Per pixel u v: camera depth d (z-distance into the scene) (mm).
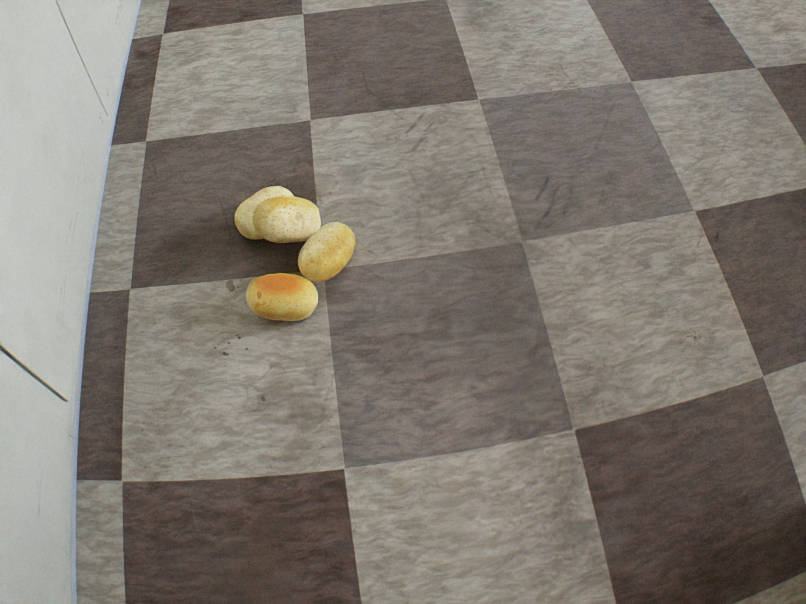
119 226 1021
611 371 836
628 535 684
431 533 708
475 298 923
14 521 482
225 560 685
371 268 962
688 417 780
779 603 586
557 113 1149
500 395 825
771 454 727
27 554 482
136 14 1377
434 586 662
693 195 1021
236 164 1099
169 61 1278
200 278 956
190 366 863
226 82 1230
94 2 949
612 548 675
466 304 917
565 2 1357
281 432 801
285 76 1234
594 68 1222
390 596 655
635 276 931
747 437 749
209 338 892
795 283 897
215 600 649
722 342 847
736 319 869
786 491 688
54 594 501
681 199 1017
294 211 924
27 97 693
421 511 727
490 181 1058
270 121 1160
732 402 786
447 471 760
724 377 812
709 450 745
